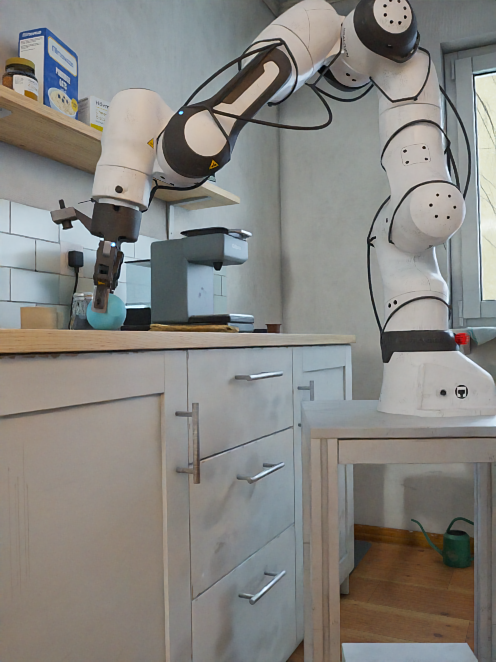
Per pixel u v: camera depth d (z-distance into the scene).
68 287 1.430
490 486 1.164
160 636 0.944
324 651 0.836
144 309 1.496
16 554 0.684
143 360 0.909
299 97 2.650
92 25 1.535
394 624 1.718
